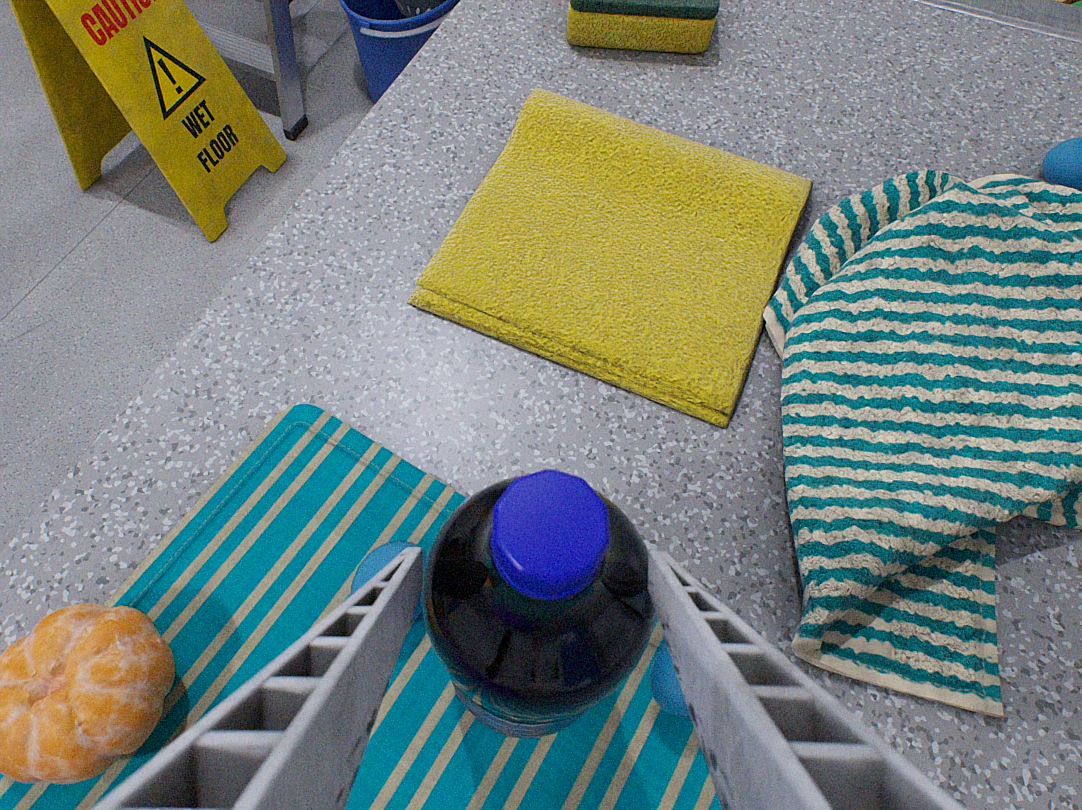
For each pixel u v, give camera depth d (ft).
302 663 0.358
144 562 0.974
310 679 0.324
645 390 1.120
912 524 0.942
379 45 5.134
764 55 1.540
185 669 0.909
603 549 0.442
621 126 1.334
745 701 0.305
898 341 1.070
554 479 0.462
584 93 1.470
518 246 1.238
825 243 1.184
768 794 0.271
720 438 1.095
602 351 1.137
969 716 0.914
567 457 1.074
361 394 1.118
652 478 1.061
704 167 1.296
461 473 1.057
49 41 4.288
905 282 1.095
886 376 1.058
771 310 1.176
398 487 1.034
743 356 1.147
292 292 1.210
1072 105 1.480
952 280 1.088
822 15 1.611
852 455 1.024
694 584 0.468
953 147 1.415
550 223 1.269
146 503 1.024
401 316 1.191
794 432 1.052
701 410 1.108
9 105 5.686
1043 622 0.973
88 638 0.799
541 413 1.109
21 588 0.964
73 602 0.956
